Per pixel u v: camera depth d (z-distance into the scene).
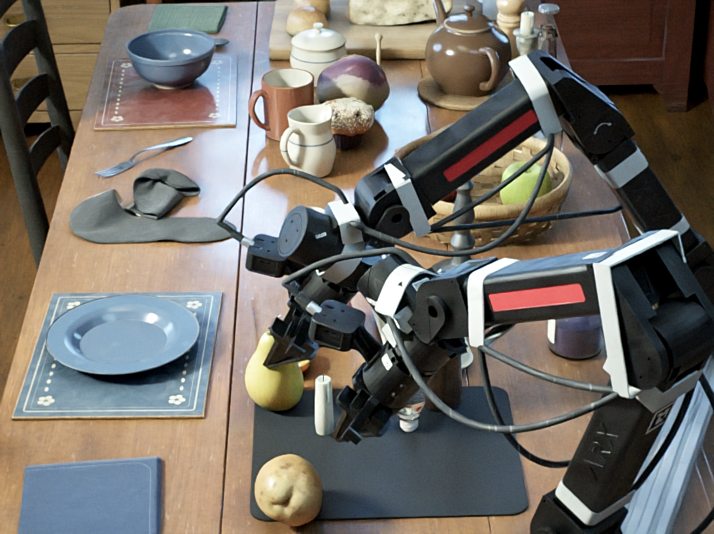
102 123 2.820
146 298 2.281
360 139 2.732
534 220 2.004
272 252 1.974
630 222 4.121
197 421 2.071
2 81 2.714
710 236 4.056
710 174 4.344
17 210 4.191
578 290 1.509
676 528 1.886
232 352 2.211
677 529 1.884
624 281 1.454
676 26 4.555
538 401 2.105
